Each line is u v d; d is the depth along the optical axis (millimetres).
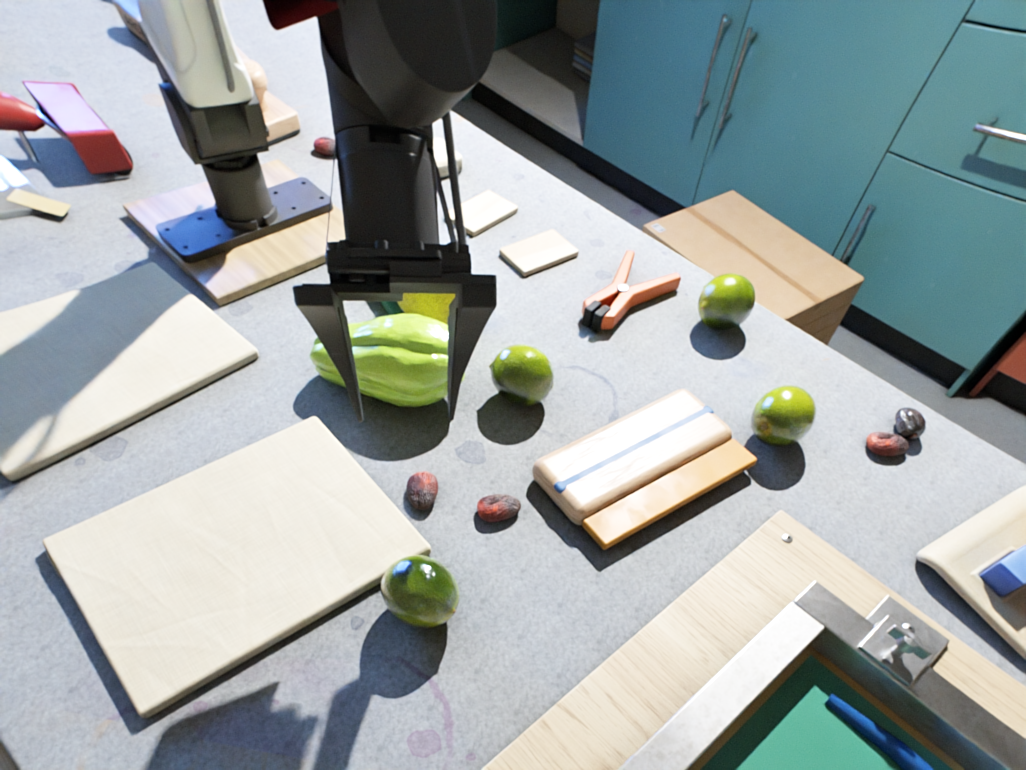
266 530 556
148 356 654
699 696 462
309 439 611
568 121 2537
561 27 2890
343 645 519
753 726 486
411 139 354
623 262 770
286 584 530
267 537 553
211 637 503
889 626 496
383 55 295
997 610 553
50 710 479
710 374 708
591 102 2335
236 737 476
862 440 670
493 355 704
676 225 1796
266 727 481
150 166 838
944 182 1740
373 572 541
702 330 745
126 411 615
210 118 650
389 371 602
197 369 649
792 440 628
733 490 626
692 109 2088
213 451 613
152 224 762
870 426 681
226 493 574
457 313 393
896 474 648
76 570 526
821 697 501
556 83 2679
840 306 1753
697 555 584
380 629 528
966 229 1756
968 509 630
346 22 311
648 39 2084
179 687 481
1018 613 554
